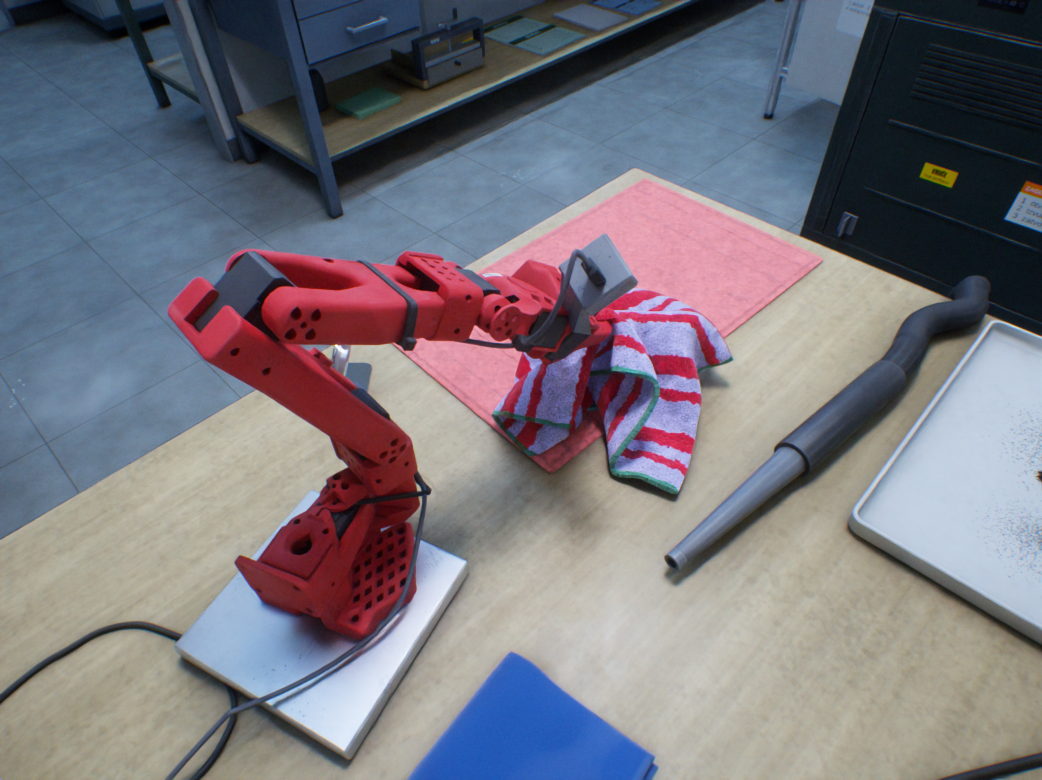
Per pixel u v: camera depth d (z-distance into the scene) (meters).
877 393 0.561
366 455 0.389
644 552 0.503
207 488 0.557
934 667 0.438
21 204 2.657
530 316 0.420
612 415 0.558
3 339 2.102
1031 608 0.459
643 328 0.577
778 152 2.723
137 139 3.006
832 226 1.485
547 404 0.546
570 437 0.577
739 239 0.766
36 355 2.045
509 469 0.559
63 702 0.443
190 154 2.891
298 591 0.393
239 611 0.465
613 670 0.444
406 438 0.408
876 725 0.416
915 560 0.477
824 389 0.608
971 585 0.457
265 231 2.464
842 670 0.439
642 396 0.540
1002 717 0.417
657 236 0.775
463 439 0.583
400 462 0.427
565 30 3.145
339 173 2.734
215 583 0.498
